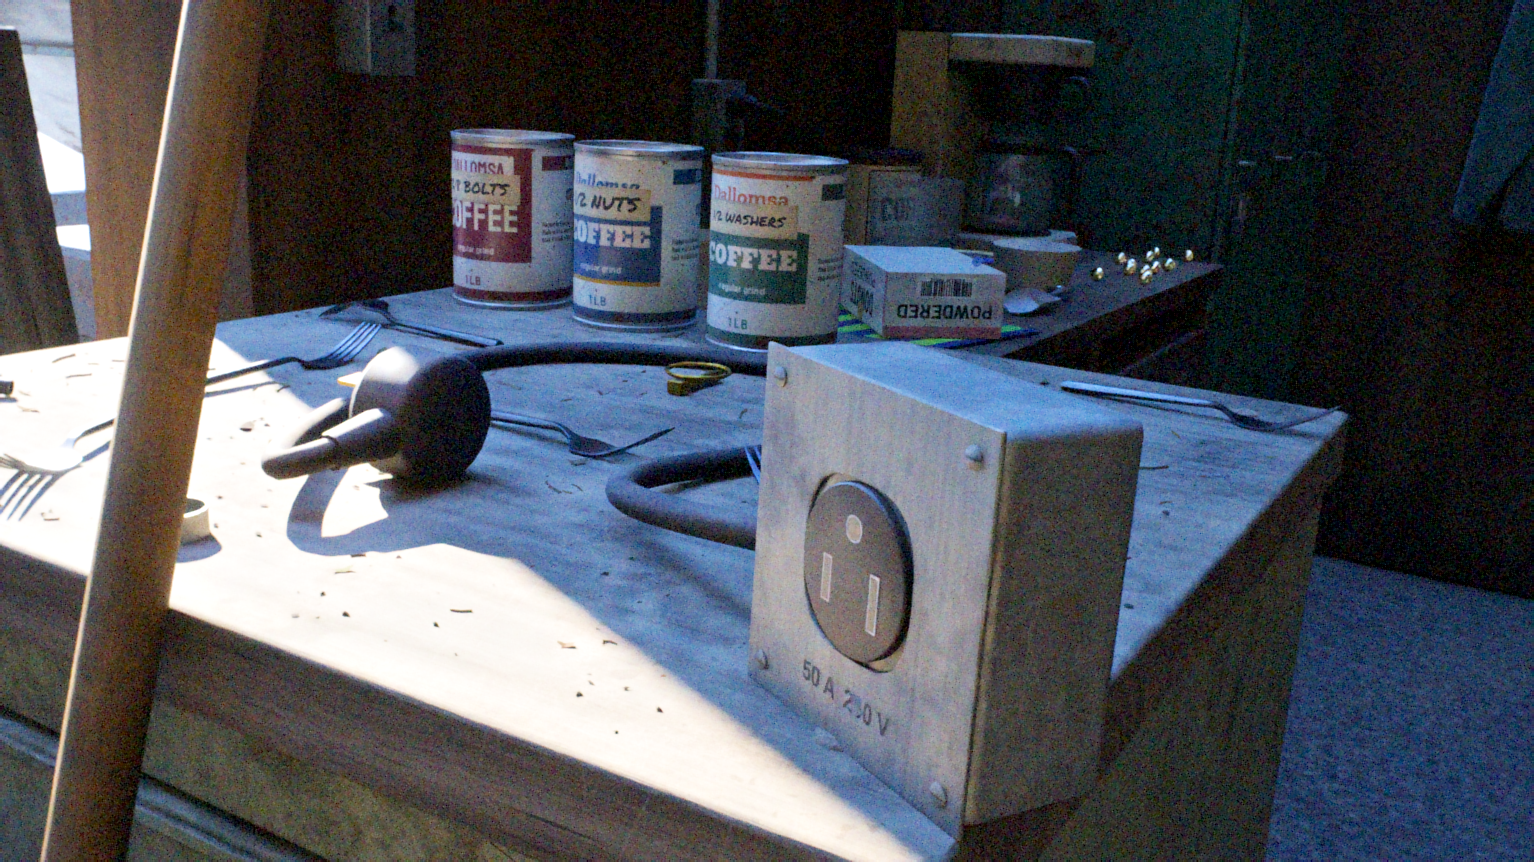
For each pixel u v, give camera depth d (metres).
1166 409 0.907
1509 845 2.282
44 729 0.614
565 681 0.473
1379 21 3.324
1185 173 2.474
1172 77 2.452
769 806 0.400
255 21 0.497
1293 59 2.711
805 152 2.065
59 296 1.239
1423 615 3.269
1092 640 0.395
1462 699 2.825
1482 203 3.185
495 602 0.537
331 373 0.890
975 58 2.000
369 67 1.267
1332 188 3.453
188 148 0.490
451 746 0.452
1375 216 3.414
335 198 1.318
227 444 0.725
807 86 2.036
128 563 0.496
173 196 0.490
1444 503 3.464
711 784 0.410
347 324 1.045
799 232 0.983
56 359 0.884
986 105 2.052
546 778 0.432
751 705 0.462
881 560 0.405
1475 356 3.361
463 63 1.430
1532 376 3.305
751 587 0.565
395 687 0.463
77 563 0.554
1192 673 0.661
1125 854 0.604
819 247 0.994
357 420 0.635
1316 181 3.155
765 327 0.999
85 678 0.497
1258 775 0.910
